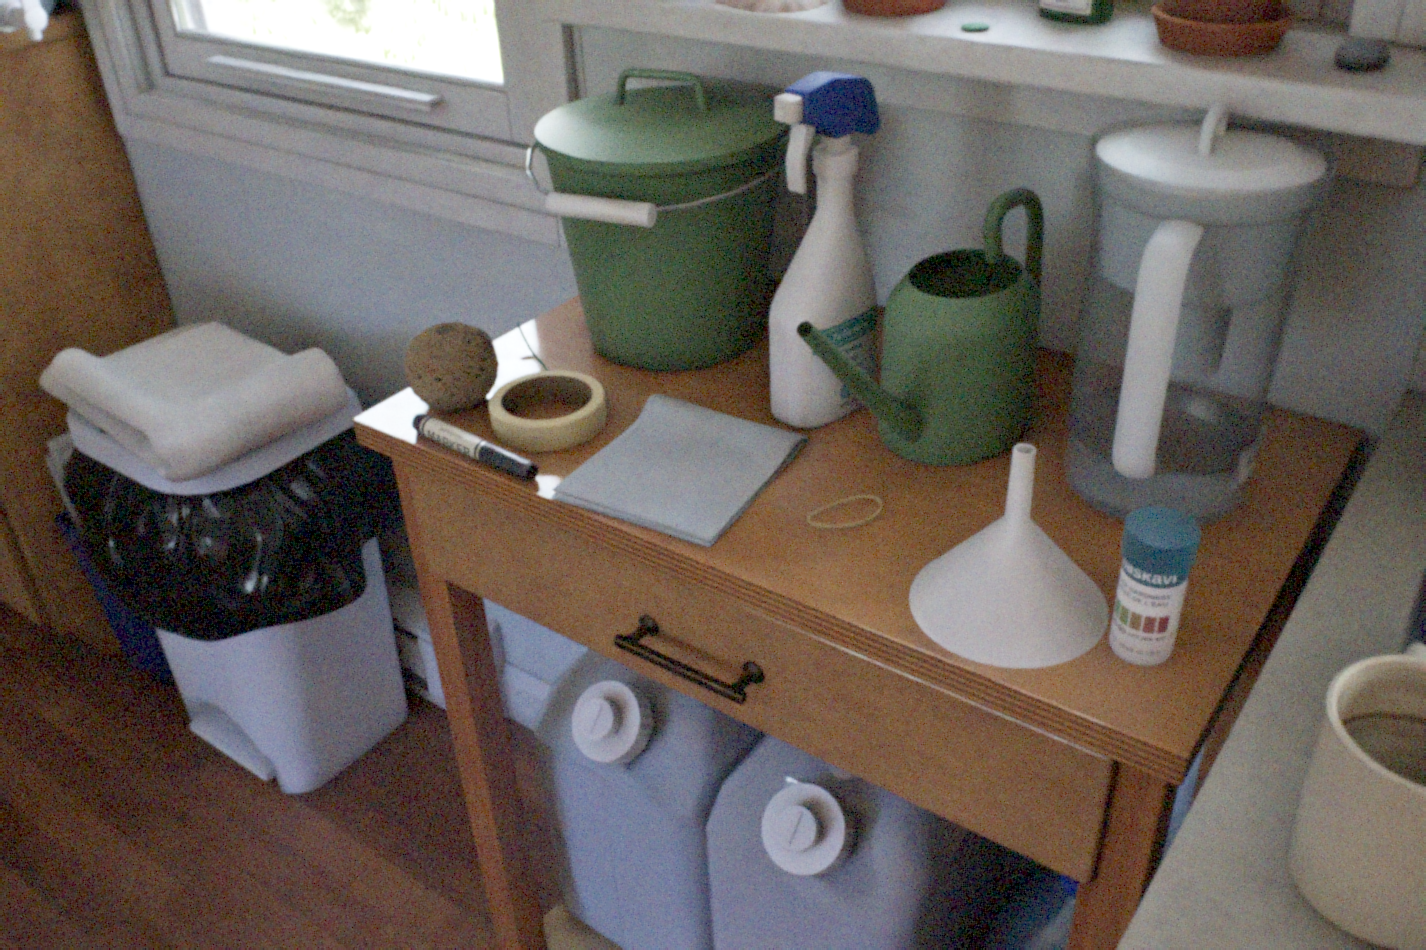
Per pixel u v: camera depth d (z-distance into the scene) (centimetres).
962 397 90.4
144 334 200.8
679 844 125.3
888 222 113.4
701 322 105.8
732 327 107.8
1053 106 97.5
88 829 180.3
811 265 93.9
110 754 193.3
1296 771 60.2
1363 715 54.1
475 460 97.7
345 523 162.2
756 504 90.7
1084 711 71.4
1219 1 78.9
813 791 112.9
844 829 110.7
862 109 90.3
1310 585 72.1
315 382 155.7
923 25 90.4
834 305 94.4
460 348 101.0
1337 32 84.2
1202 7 79.8
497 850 131.8
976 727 78.6
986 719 77.7
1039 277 100.7
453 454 98.6
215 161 175.6
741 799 127.2
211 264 189.6
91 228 188.2
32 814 183.2
